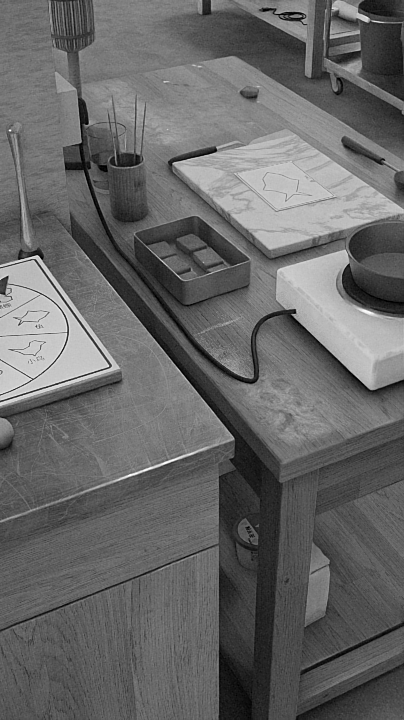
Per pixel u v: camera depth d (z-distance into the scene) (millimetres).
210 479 1083
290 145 1787
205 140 1857
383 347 1185
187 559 1145
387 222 1321
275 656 1405
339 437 1151
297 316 1321
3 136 1358
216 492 1101
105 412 1070
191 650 1259
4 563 1000
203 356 1286
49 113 1373
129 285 1441
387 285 1221
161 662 1241
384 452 1277
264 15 4482
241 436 1305
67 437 1037
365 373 1198
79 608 1100
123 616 1148
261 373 1255
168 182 1711
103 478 985
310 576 1574
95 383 1098
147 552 1102
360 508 1885
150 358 1151
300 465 1135
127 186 1552
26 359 1122
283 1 4665
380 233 1324
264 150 1770
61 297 1229
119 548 1074
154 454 1013
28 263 1299
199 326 1343
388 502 1897
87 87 2096
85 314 1229
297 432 1159
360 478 1284
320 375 1250
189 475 1062
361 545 1807
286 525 1233
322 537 1824
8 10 1262
